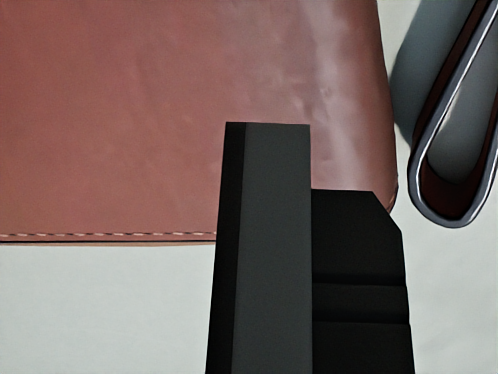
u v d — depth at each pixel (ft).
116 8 0.706
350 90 0.720
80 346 0.970
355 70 0.714
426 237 0.848
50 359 0.985
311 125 0.732
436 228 0.842
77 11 0.713
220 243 0.313
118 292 0.930
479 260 0.851
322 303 0.317
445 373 0.915
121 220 0.797
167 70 0.724
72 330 0.962
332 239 0.336
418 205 0.787
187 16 0.701
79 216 0.801
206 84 0.725
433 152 0.808
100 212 0.796
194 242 0.806
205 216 0.782
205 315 0.927
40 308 0.955
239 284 0.302
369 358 0.303
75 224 0.806
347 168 0.747
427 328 0.894
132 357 0.966
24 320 0.965
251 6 0.692
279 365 0.281
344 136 0.735
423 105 0.789
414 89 0.784
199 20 0.701
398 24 0.760
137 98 0.740
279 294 0.299
